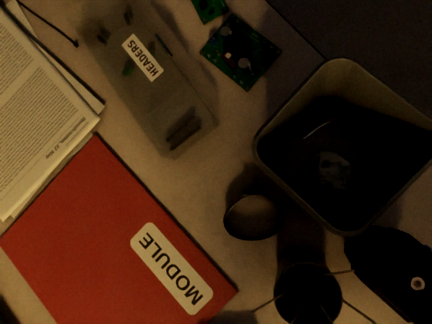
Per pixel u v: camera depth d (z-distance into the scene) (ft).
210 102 1.370
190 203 1.348
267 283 1.253
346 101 1.155
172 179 1.375
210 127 1.360
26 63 1.564
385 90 0.901
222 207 1.318
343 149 1.232
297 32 1.318
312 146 1.258
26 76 1.557
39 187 1.511
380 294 0.802
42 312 1.448
